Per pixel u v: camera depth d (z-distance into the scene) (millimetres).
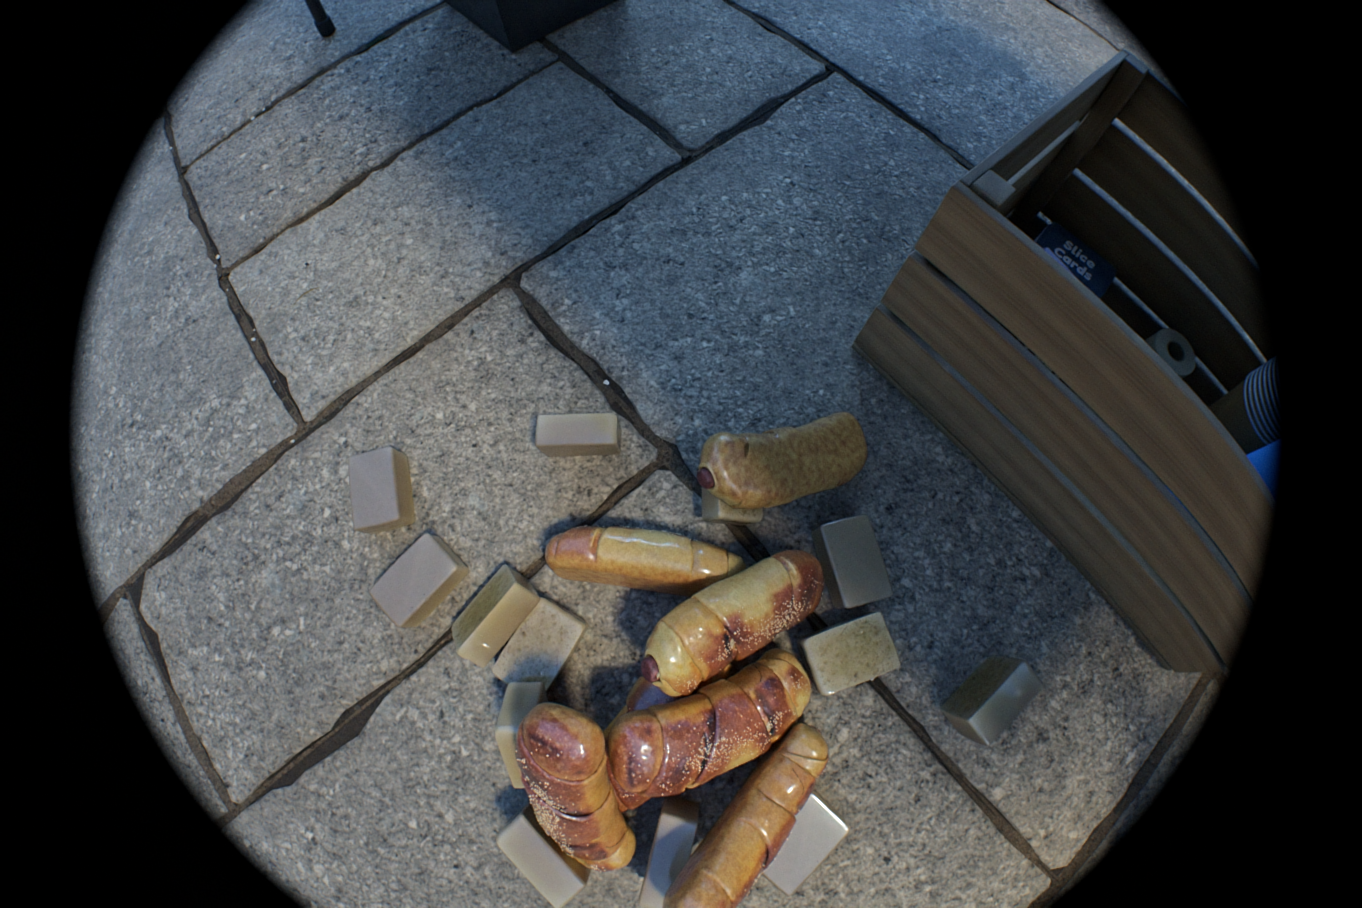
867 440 565
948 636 499
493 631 454
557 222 662
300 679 486
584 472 555
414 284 634
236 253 657
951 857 431
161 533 532
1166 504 367
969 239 376
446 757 465
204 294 638
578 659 495
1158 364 311
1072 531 481
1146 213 531
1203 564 363
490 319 617
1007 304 385
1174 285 553
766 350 601
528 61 769
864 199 672
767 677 437
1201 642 404
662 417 575
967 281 403
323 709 477
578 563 459
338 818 443
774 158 695
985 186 352
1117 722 465
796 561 457
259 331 617
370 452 530
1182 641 428
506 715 406
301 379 594
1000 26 812
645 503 544
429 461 560
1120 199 547
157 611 503
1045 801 444
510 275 639
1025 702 430
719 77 751
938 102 737
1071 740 462
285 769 459
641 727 381
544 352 602
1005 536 530
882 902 420
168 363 604
